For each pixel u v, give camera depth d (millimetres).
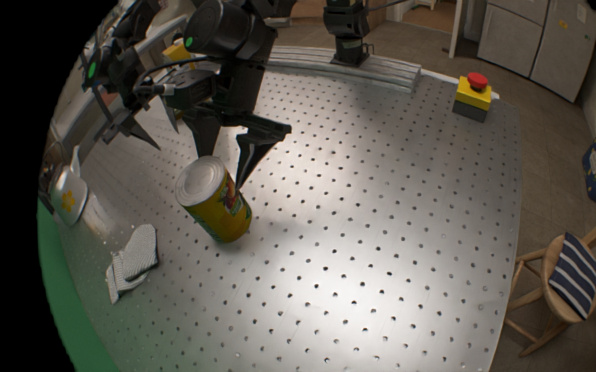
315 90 525
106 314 286
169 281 324
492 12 1489
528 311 950
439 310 297
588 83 1575
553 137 1499
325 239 351
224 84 248
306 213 372
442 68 1908
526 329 911
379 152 424
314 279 324
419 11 2835
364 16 420
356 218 365
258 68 268
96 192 436
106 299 301
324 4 2170
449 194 378
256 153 313
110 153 509
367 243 346
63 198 320
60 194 305
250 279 326
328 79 545
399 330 288
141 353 262
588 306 502
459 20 1645
